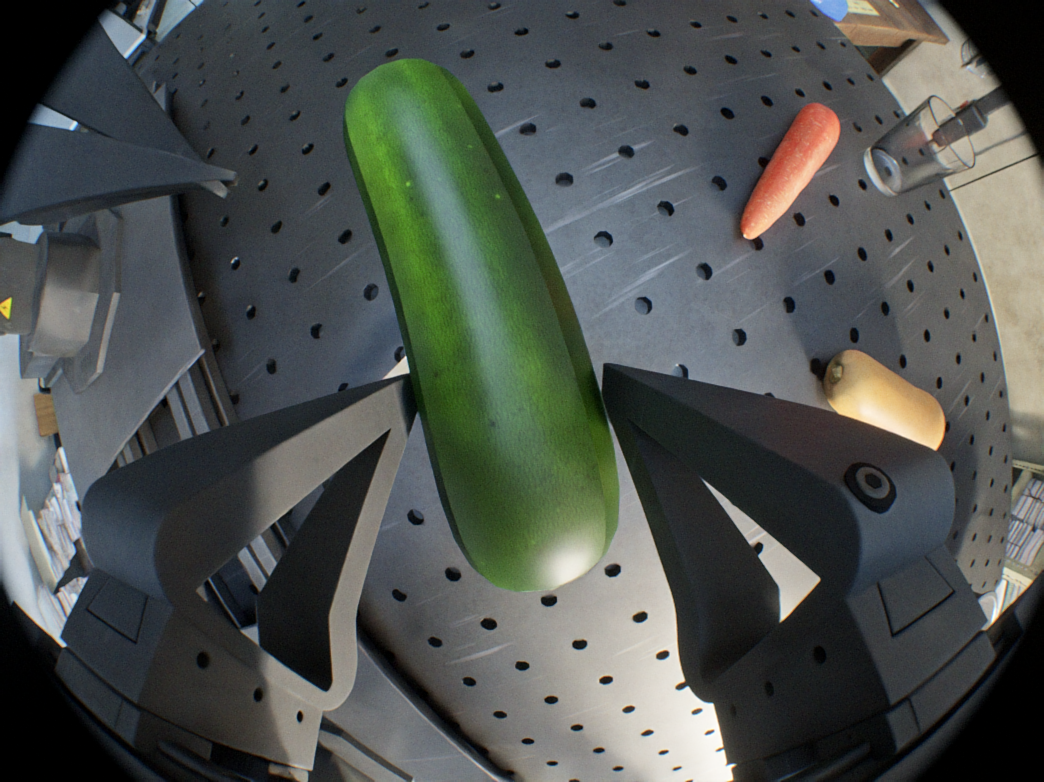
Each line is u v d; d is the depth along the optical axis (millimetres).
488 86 246
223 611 258
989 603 146
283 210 258
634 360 247
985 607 152
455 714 266
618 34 236
